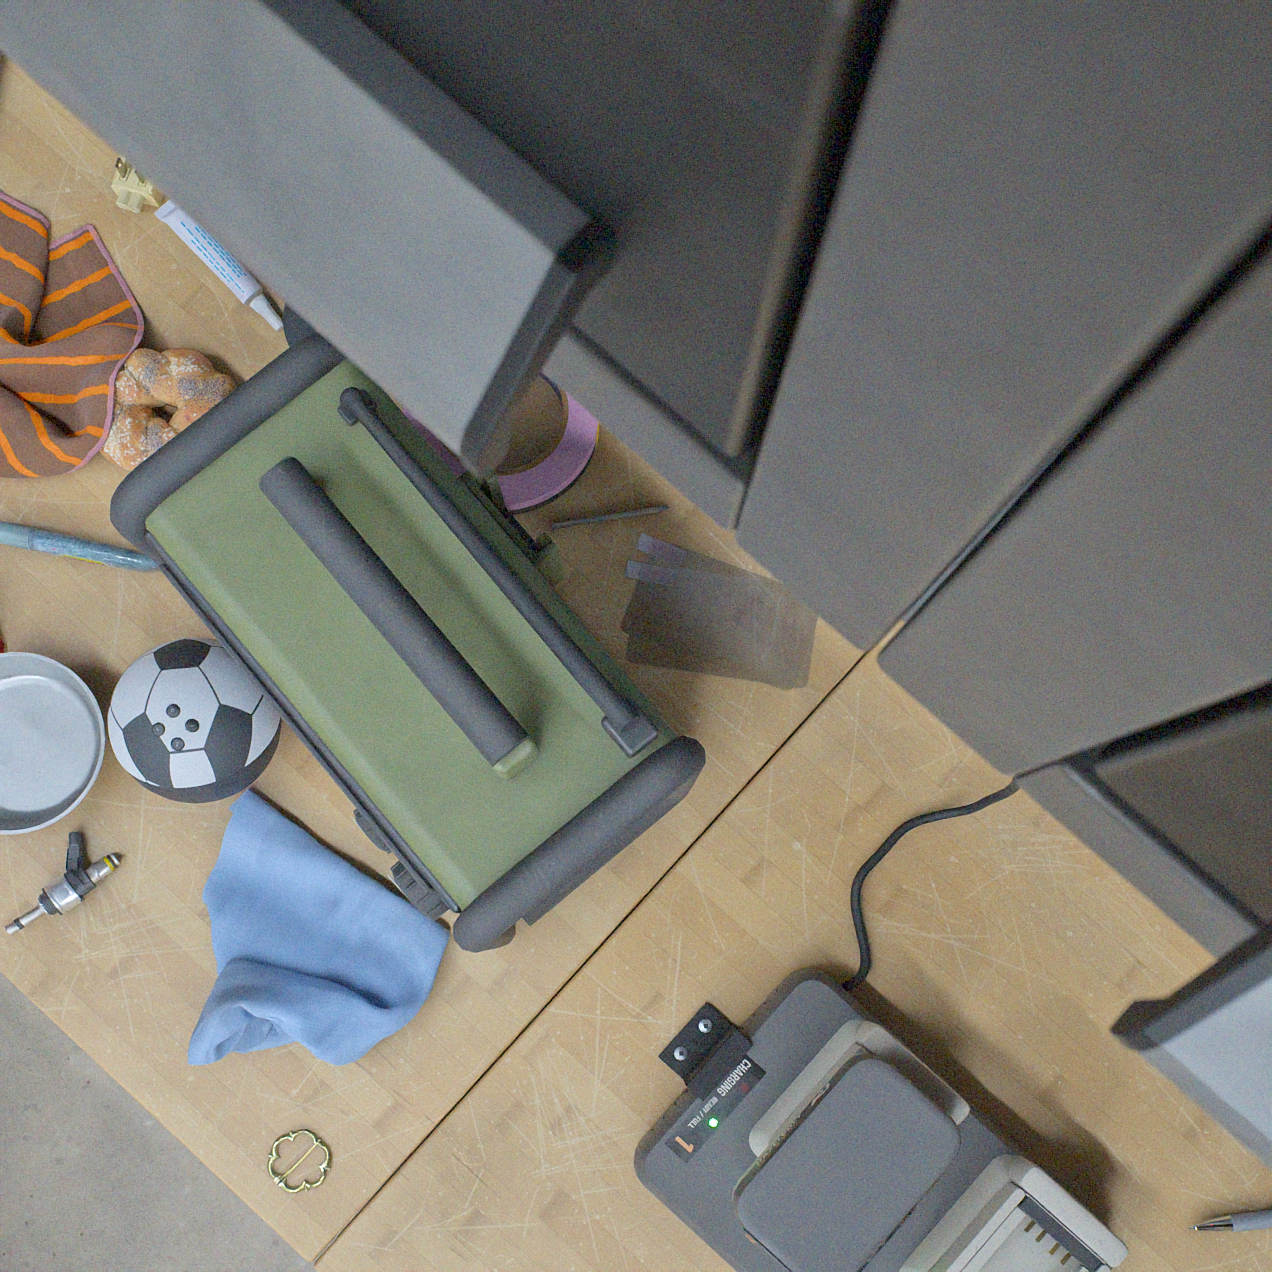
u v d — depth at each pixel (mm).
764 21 133
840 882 959
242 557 788
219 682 892
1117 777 230
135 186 992
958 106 119
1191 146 104
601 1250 933
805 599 272
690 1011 949
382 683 781
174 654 898
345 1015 916
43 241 1001
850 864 960
